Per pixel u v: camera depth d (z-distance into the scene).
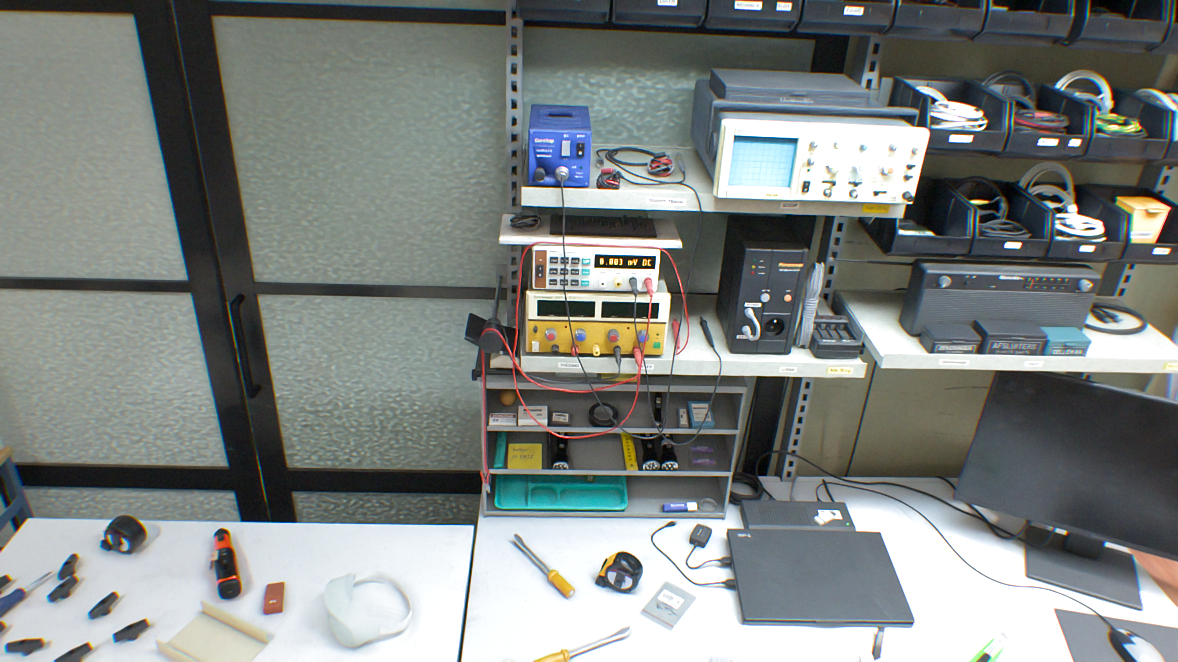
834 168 1.276
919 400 2.075
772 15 1.298
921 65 1.661
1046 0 1.382
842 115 1.350
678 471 1.816
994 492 1.766
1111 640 1.613
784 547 1.769
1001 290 1.546
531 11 1.295
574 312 1.457
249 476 2.047
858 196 1.320
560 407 1.802
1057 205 1.642
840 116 1.343
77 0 1.490
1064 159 1.466
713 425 1.766
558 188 1.330
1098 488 1.666
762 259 1.450
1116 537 1.695
